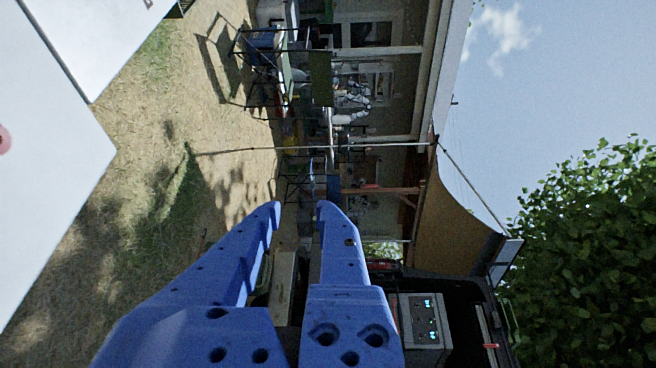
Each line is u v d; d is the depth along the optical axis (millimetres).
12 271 283
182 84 2167
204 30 2521
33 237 302
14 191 286
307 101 6597
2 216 276
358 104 8257
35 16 343
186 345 68
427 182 3945
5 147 268
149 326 81
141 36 517
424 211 3921
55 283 1209
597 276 6459
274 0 3998
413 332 2428
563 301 6925
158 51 1878
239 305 109
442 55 5740
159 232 1871
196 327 71
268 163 4313
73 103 349
